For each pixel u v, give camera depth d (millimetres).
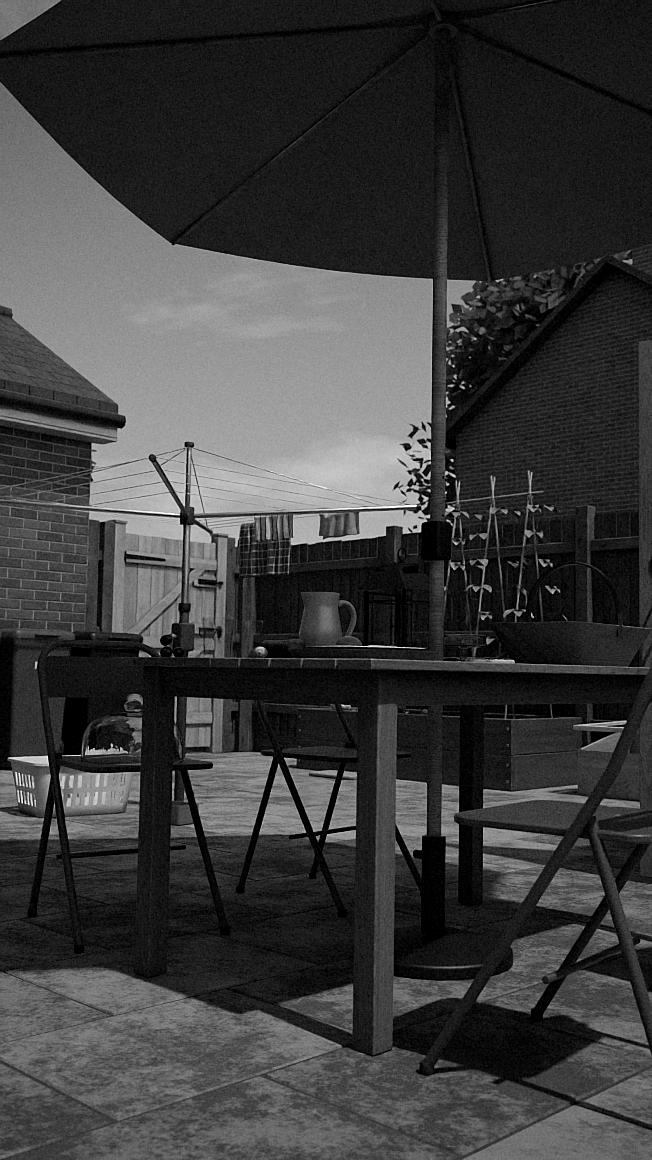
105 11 2474
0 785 6570
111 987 2466
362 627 8918
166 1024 2217
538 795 6576
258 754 9367
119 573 8794
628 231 3589
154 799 2576
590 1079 1957
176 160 3249
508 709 7865
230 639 9583
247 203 3593
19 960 2676
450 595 8311
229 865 4031
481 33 2991
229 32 2770
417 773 7278
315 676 2250
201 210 3604
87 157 3108
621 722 6951
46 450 8372
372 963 2067
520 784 6819
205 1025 2216
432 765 2789
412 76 3137
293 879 3785
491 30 2947
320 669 2242
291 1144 1665
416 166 3468
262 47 2872
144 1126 1721
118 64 2787
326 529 6034
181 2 2501
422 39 3002
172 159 3238
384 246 3814
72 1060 2004
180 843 4515
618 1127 1750
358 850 2111
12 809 5484
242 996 2418
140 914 2577
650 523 3931
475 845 3429
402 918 3213
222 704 9489
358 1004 2084
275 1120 1753
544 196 3532
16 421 7978
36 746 7605
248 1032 2178
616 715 7259
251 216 3648
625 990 2520
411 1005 2375
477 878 3429
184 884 3661
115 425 8491
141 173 3262
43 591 8303
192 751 9467
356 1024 2084
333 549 9219
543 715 7658
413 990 2487
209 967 2646
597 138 3240
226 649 9546
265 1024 2229
